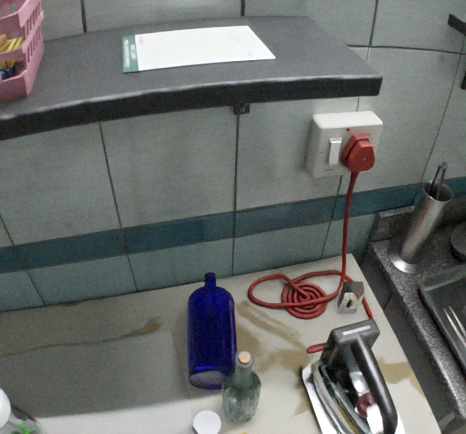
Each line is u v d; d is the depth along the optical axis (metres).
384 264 0.846
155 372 0.699
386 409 0.520
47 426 0.599
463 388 0.630
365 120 0.636
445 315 0.748
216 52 0.395
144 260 0.775
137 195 0.664
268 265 0.882
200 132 0.612
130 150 0.602
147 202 0.679
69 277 0.755
